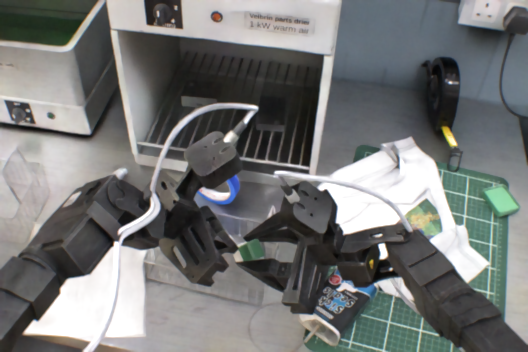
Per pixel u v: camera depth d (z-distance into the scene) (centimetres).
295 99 121.6
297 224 59.5
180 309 88.1
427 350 83.9
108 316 45.7
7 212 99.9
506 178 108.3
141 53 99.0
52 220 51.0
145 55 101.2
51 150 110.5
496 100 123.3
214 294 89.7
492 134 116.5
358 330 86.0
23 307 43.7
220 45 120.4
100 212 49.3
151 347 83.7
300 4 77.3
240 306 88.8
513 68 116.6
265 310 88.4
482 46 114.4
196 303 88.9
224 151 59.0
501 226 100.0
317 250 64.6
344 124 117.3
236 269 93.4
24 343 154.2
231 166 58.5
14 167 107.3
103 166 108.0
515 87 119.9
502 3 102.1
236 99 121.2
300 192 59.5
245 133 114.3
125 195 54.5
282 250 96.1
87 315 86.7
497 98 122.9
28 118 111.2
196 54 122.1
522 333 86.1
